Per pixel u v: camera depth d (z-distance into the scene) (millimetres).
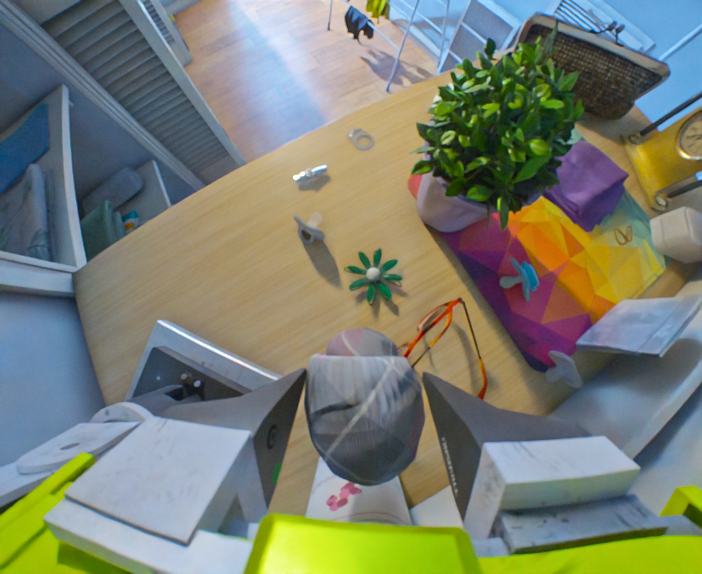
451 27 1249
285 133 1393
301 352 265
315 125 1397
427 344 262
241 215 302
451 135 146
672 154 252
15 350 198
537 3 815
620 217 282
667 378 177
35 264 252
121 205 771
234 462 51
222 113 1451
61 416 215
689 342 188
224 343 270
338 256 286
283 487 236
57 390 225
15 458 154
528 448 51
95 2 434
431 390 100
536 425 60
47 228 342
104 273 294
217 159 1153
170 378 232
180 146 983
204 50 1608
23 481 78
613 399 201
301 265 286
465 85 148
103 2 441
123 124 653
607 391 215
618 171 265
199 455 51
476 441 57
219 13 1717
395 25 1582
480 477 54
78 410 237
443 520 194
